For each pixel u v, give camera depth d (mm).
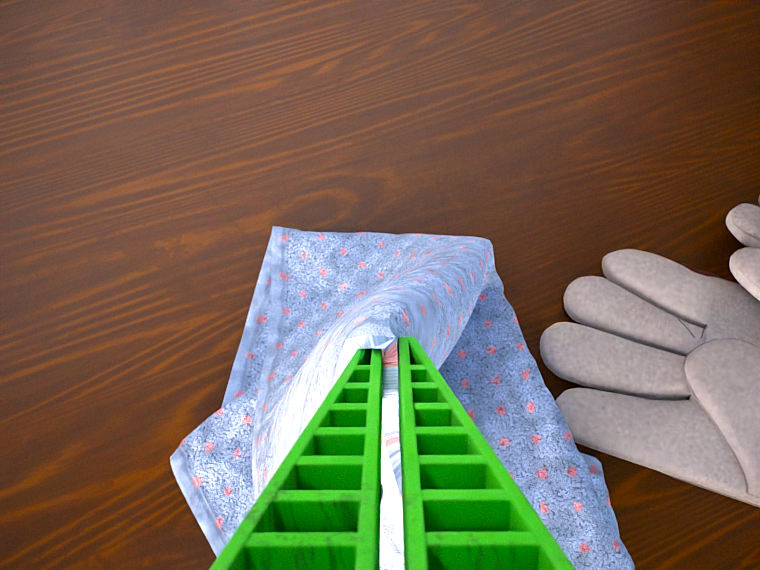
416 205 432
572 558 326
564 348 380
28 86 461
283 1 503
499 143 455
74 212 421
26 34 481
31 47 476
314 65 478
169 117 455
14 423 365
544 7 510
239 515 343
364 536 78
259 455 294
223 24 492
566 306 398
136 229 418
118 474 355
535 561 78
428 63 483
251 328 389
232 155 443
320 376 181
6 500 348
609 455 369
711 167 453
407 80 476
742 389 362
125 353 384
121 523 345
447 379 375
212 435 351
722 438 359
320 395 177
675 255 424
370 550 76
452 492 88
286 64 478
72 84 463
